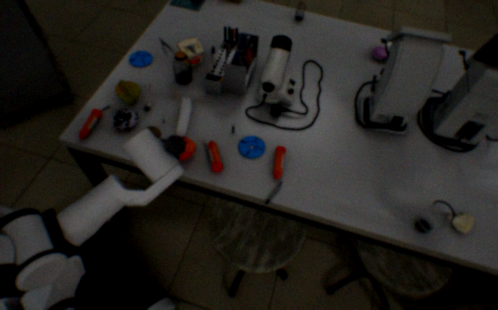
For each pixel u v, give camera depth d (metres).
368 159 1.164
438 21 3.013
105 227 1.514
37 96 1.992
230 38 1.275
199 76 1.334
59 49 2.430
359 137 1.217
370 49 1.516
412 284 1.167
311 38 1.529
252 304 1.553
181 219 1.762
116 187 0.646
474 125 1.168
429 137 1.234
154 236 1.699
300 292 1.599
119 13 2.725
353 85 1.372
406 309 1.591
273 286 1.606
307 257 1.698
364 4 3.080
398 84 1.066
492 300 1.595
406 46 1.025
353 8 3.028
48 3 2.729
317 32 1.559
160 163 0.673
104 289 1.381
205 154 1.124
